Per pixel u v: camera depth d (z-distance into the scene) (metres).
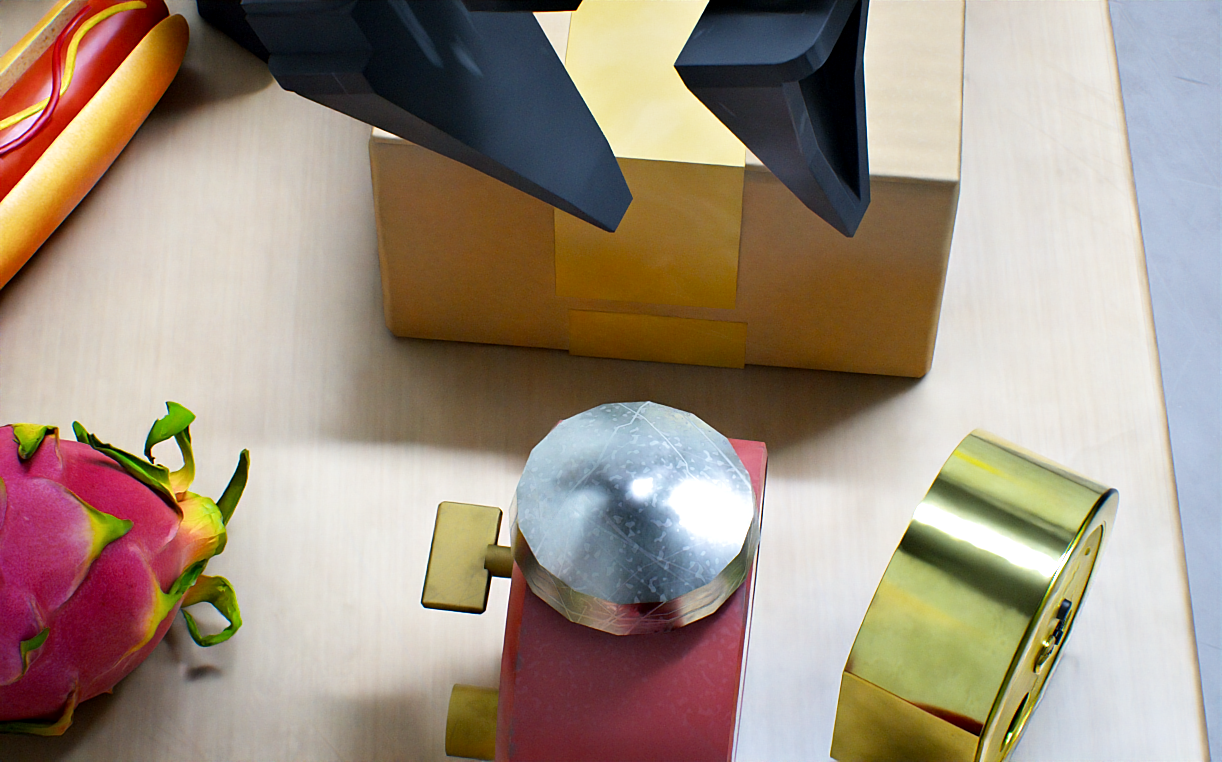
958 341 0.840
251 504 0.809
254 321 0.842
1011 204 0.867
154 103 0.865
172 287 0.848
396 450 0.819
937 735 0.707
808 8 0.554
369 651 0.784
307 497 0.810
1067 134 0.881
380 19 0.610
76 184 0.841
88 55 0.855
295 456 0.817
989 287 0.850
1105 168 0.874
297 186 0.868
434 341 0.839
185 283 0.849
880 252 0.784
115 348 0.836
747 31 0.557
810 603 0.793
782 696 0.778
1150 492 0.813
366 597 0.793
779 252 0.788
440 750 0.769
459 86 0.627
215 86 0.889
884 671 0.703
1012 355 0.838
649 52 0.780
